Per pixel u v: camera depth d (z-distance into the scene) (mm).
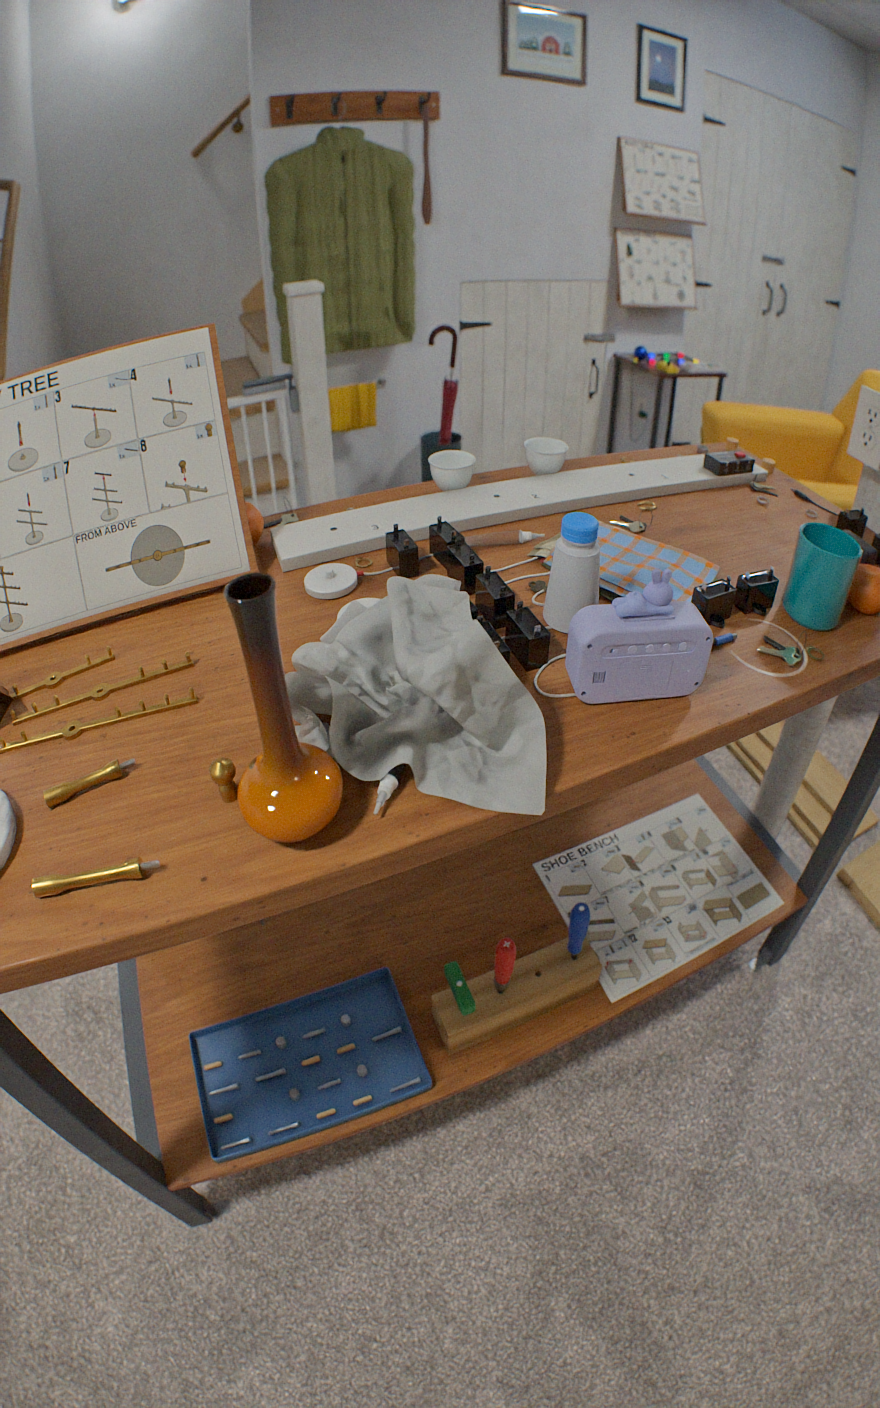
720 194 2299
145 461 721
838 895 1427
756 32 1829
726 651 671
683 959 1083
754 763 1736
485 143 1910
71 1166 988
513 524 880
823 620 687
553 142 1977
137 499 723
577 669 583
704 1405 691
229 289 2708
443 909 1176
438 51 1650
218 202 2446
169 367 716
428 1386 760
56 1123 594
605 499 924
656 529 877
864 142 2275
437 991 1058
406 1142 1081
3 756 563
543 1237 948
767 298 2697
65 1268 839
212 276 2639
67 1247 870
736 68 1933
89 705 617
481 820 516
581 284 2368
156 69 1950
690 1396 708
